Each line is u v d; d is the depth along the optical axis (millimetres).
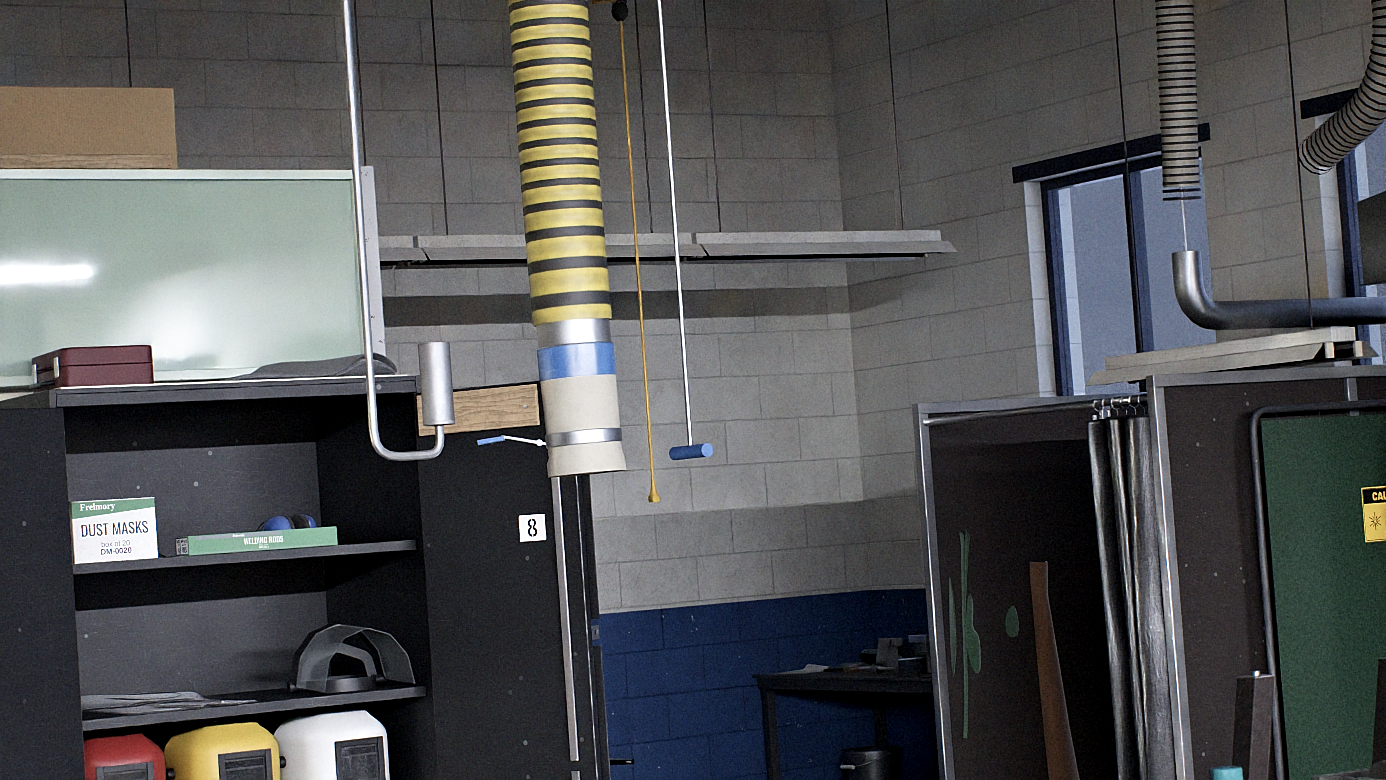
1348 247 10936
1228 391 9381
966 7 12777
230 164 12077
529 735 6650
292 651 7273
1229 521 9341
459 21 12688
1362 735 9446
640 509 12979
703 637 13100
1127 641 9350
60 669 6290
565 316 4466
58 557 6311
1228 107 11346
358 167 4351
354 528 7168
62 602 6310
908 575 13318
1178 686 9157
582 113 4500
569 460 4457
